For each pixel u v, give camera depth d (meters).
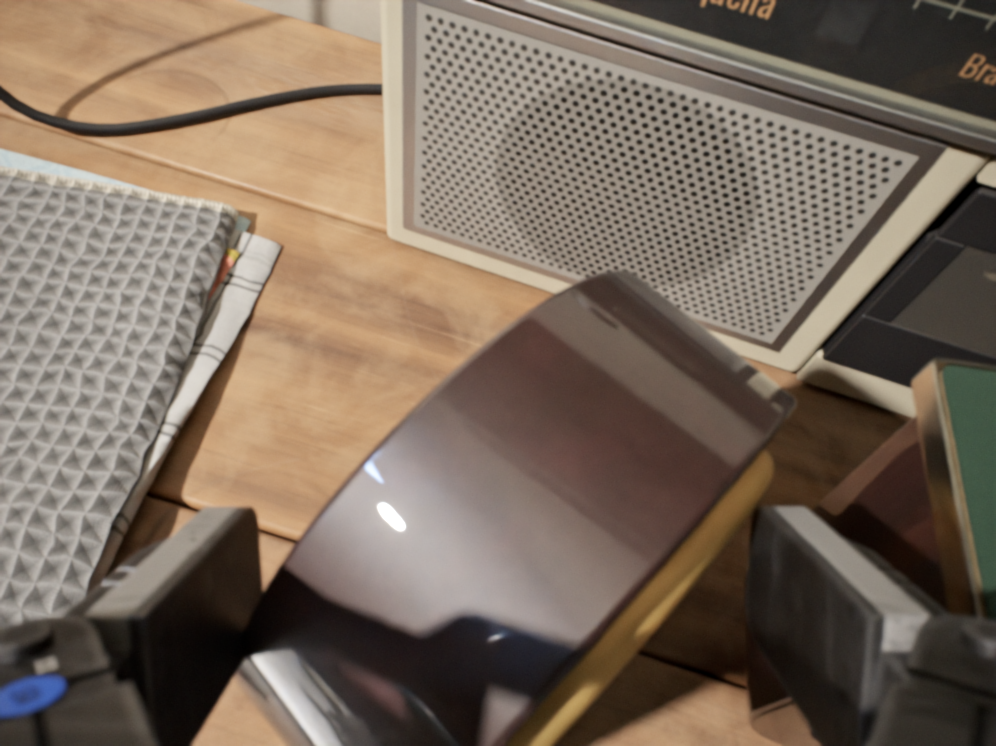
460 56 0.210
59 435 0.229
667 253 0.247
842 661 0.087
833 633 0.089
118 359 0.246
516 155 0.233
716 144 0.207
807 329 0.258
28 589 0.202
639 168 0.222
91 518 0.213
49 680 0.066
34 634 0.072
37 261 0.262
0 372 0.239
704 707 0.224
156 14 0.352
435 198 0.260
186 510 0.236
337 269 0.290
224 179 0.307
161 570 0.091
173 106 0.324
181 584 0.089
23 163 0.295
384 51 0.219
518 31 0.198
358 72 0.349
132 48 0.339
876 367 0.260
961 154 0.190
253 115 0.327
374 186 0.314
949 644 0.073
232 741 0.205
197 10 0.357
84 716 0.054
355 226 0.302
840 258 0.227
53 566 0.206
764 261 0.237
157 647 0.083
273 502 0.240
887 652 0.080
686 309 0.267
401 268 0.294
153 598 0.084
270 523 0.237
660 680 0.226
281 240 0.294
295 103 0.334
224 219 0.283
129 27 0.346
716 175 0.216
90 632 0.075
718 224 0.230
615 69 0.198
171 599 0.086
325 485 0.245
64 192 0.278
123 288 0.260
